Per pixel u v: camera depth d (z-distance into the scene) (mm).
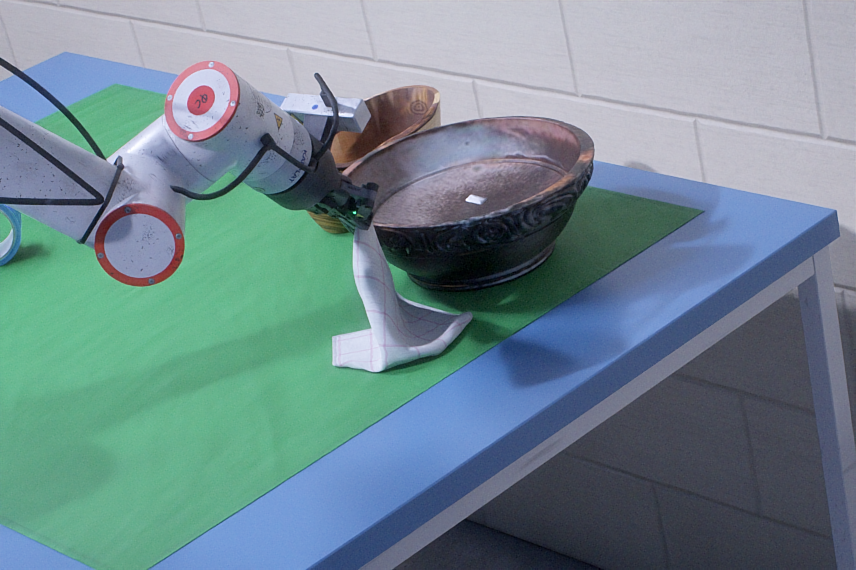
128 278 1947
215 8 3380
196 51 3476
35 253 2728
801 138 2651
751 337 2891
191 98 2006
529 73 2941
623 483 3249
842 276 2718
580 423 2203
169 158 2014
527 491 3436
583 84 2877
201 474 2157
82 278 2633
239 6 3333
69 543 2089
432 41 3051
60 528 2117
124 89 3206
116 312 2529
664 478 3173
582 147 2403
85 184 1894
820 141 2631
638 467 3204
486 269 2362
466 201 2494
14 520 2148
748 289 2330
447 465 2084
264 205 2724
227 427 2233
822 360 2485
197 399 2299
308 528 2031
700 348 2312
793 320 2819
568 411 2171
